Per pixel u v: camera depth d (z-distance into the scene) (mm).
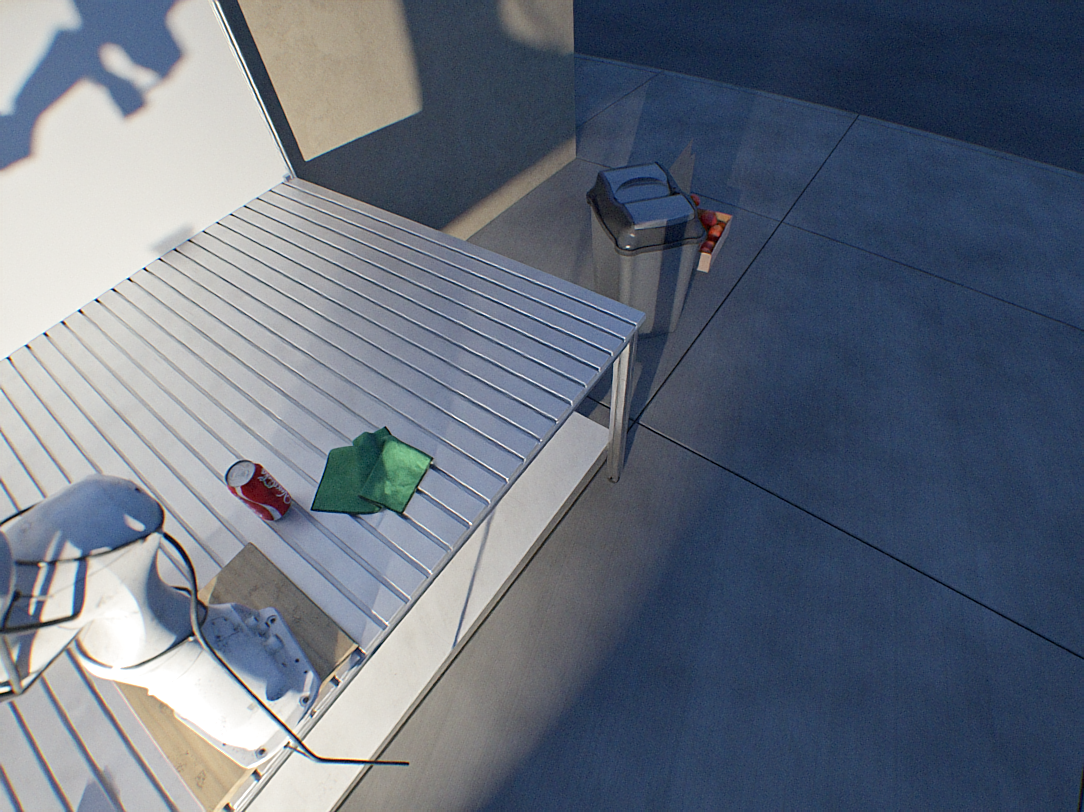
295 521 842
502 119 2324
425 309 1158
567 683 1319
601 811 1143
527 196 2733
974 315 2039
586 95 3533
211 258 1330
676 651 1350
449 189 2267
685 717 1252
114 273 1276
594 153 2991
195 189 1353
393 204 2049
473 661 1364
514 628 1412
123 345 1142
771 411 1802
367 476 867
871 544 1491
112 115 1119
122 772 625
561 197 2708
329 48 1528
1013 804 1082
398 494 859
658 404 1848
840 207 2547
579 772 1194
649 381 1913
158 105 1187
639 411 1834
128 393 1046
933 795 1108
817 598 1406
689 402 1846
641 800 1151
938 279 2183
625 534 1562
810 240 2386
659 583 1465
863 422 1751
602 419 1822
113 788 614
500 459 895
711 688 1289
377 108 1774
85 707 675
